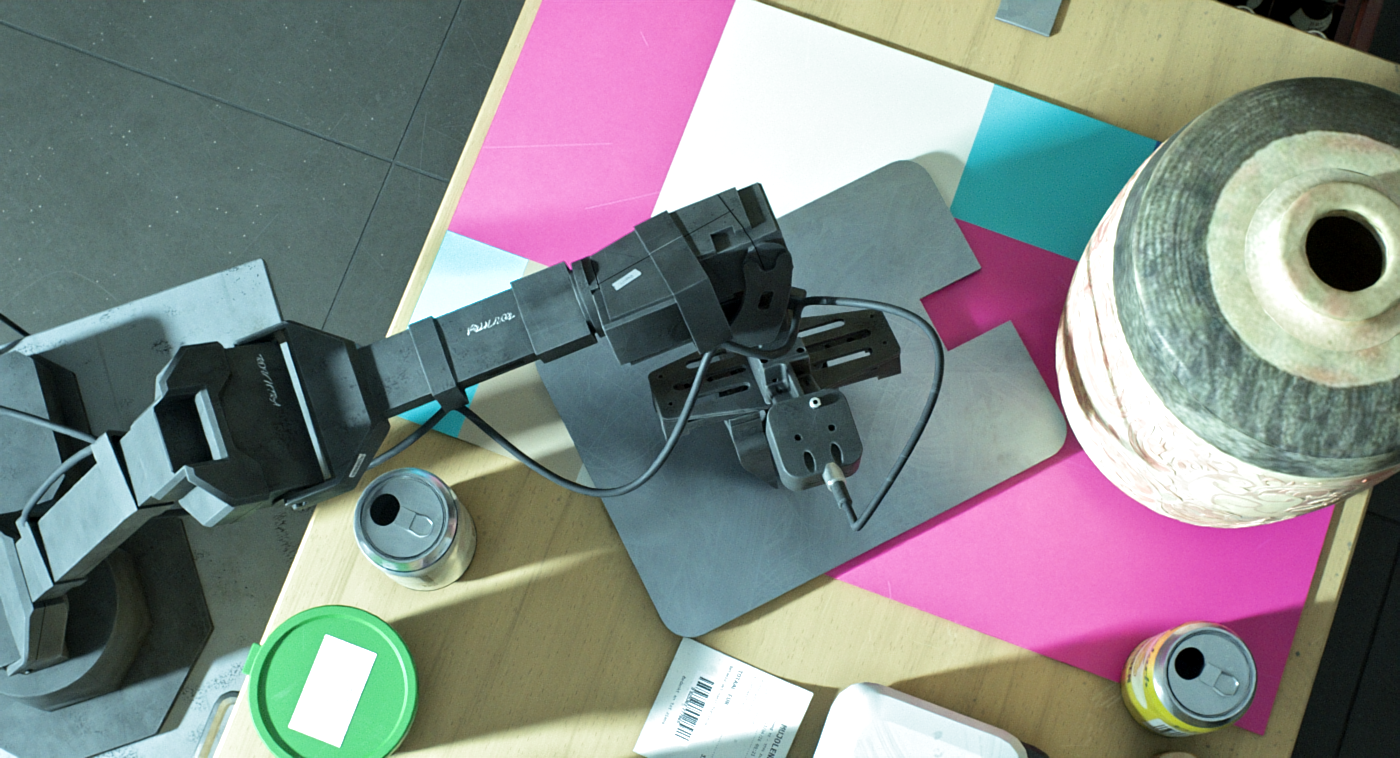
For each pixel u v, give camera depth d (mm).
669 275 1120
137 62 2358
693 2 1398
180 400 1130
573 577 1317
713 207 1147
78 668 1381
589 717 1297
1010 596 1306
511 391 1341
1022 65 1387
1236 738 1287
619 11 1397
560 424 1336
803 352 1176
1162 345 1045
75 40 2365
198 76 2353
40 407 1450
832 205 1355
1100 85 1383
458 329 1153
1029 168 1368
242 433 1134
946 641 1304
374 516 1289
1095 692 1295
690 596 1301
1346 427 1026
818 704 1297
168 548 1472
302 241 2308
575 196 1369
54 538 1250
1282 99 1064
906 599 1307
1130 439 1152
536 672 1304
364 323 2286
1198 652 1287
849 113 1379
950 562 1312
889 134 1375
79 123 2343
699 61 1389
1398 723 2169
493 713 1299
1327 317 1022
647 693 1300
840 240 1350
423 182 2320
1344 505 1318
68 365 1512
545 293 1147
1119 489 1320
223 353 1142
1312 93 1065
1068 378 1227
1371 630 2191
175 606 1463
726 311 1169
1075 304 1183
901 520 1309
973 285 1351
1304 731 2170
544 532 1323
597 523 1324
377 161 2326
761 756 1288
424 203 2315
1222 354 1033
